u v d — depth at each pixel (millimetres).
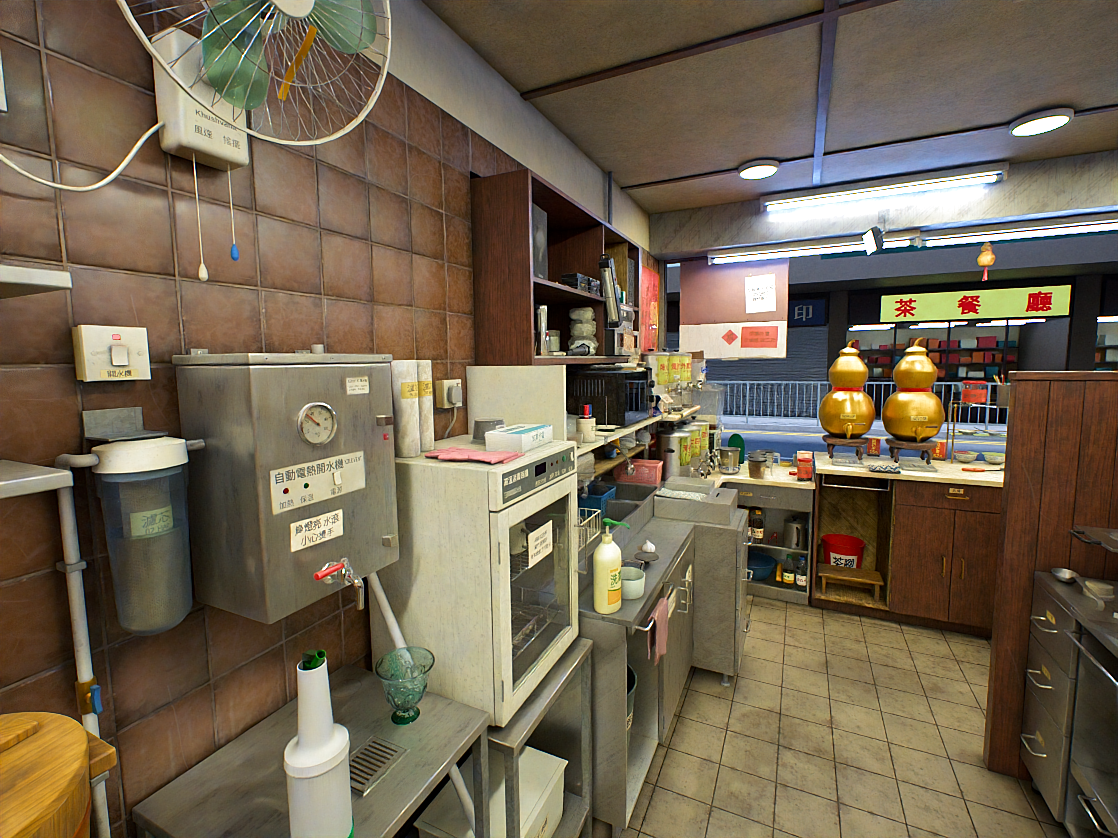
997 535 2677
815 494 3057
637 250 2699
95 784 796
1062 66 1835
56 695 779
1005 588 1824
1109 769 1505
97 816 804
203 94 872
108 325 823
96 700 778
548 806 1442
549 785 1458
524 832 1314
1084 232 3104
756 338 3694
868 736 2077
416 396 1277
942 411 2988
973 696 2312
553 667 1418
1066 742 1550
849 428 3063
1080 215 2779
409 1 1415
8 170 715
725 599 2354
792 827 1680
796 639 2798
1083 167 2646
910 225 2988
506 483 1139
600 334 2267
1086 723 1518
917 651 2670
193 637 955
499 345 1709
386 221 1363
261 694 1081
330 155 1196
